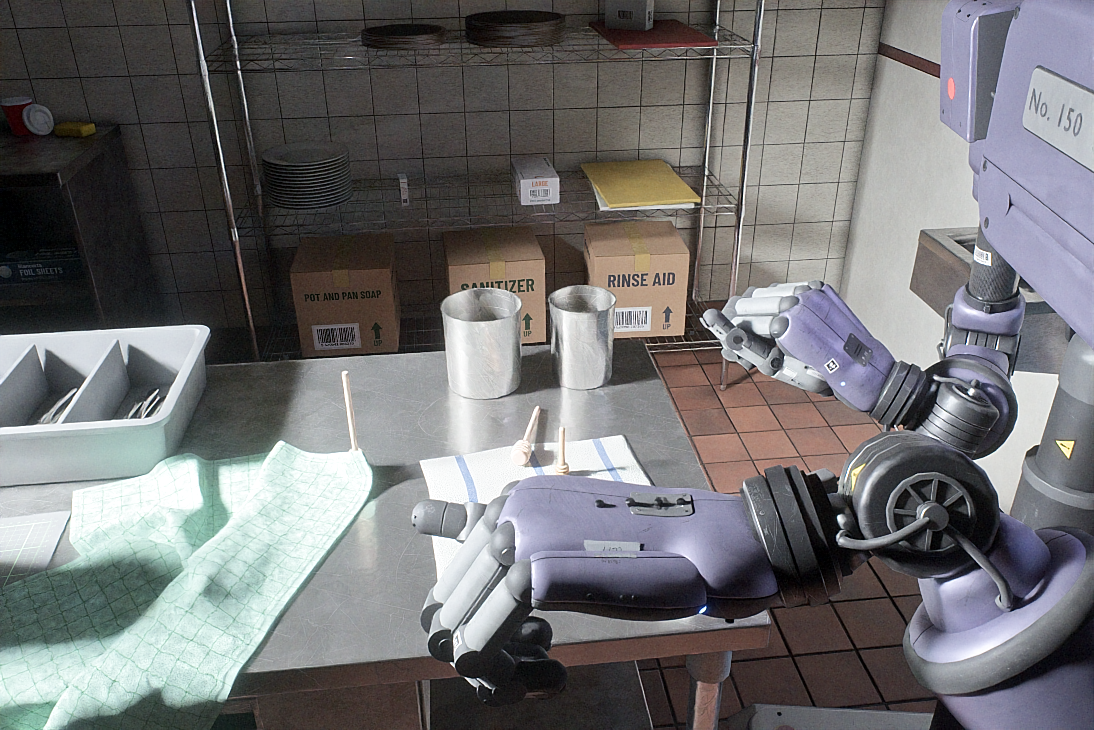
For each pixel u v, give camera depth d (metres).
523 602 0.540
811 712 1.647
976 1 1.215
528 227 3.237
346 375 1.172
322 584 1.060
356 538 1.132
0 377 1.428
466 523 0.680
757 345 1.181
